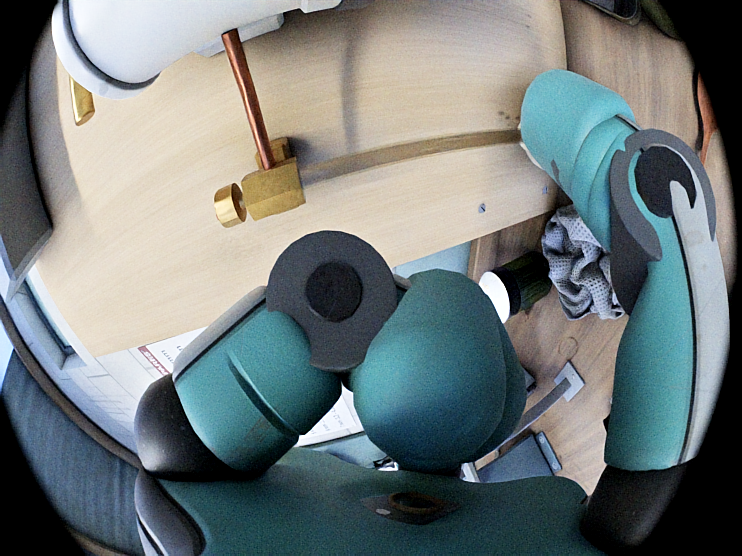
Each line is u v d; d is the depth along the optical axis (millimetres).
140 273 165
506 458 336
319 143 161
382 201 198
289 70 129
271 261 200
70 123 67
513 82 161
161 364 405
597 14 67
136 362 387
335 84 142
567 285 248
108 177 114
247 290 208
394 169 185
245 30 90
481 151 193
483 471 334
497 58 147
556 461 264
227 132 138
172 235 161
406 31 129
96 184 110
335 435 787
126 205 132
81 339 168
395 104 158
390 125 166
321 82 139
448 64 147
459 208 220
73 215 106
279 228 187
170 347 387
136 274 164
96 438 474
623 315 158
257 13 58
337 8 75
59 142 65
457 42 137
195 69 107
